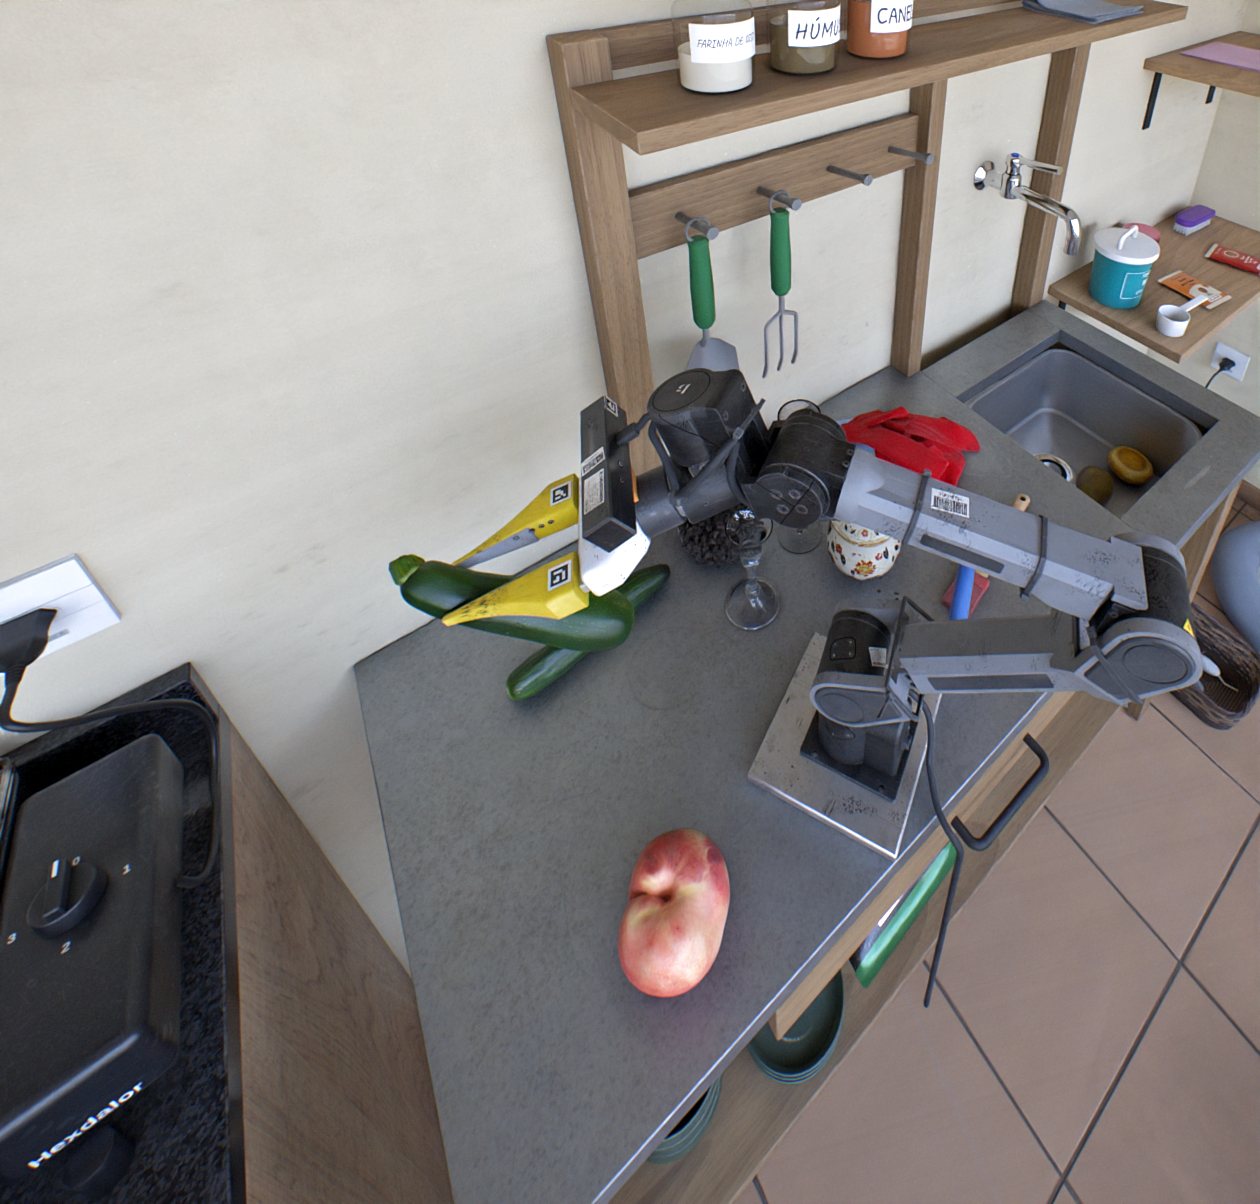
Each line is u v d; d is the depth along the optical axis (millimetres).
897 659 778
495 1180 471
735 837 636
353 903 876
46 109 462
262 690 710
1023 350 1265
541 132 678
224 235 549
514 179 679
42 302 496
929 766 665
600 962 563
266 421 618
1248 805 1352
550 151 691
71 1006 443
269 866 666
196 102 508
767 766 675
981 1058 1064
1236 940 1184
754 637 797
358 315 634
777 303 983
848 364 1147
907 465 978
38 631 543
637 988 551
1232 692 1535
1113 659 485
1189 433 1153
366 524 715
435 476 744
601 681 752
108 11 463
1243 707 1457
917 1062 1059
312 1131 568
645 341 797
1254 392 1878
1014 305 1419
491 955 566
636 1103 501
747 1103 887
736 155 840
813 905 596
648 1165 845
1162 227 1758
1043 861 1272
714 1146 858
